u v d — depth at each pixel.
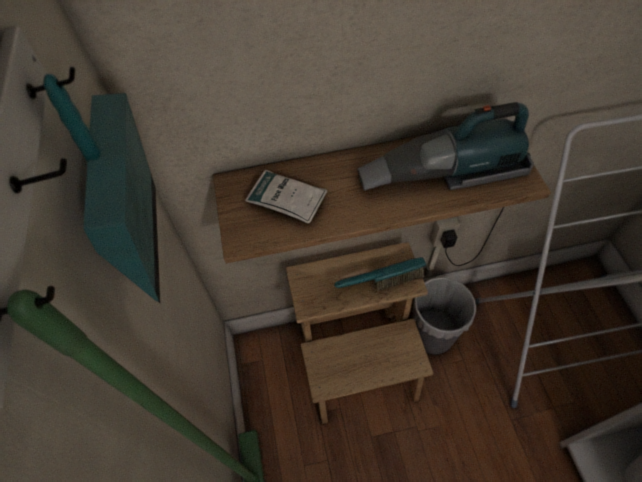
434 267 1.803
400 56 0.983
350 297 1.417
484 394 1.742
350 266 1.474
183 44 0.857
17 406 0.431
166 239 1.152
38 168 0.565
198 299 1.410
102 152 0.637
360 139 1.160
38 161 0.568
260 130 1.065
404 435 1.674
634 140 1.421
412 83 1.050
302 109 1.042
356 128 1.126
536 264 1.979
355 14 0.883
